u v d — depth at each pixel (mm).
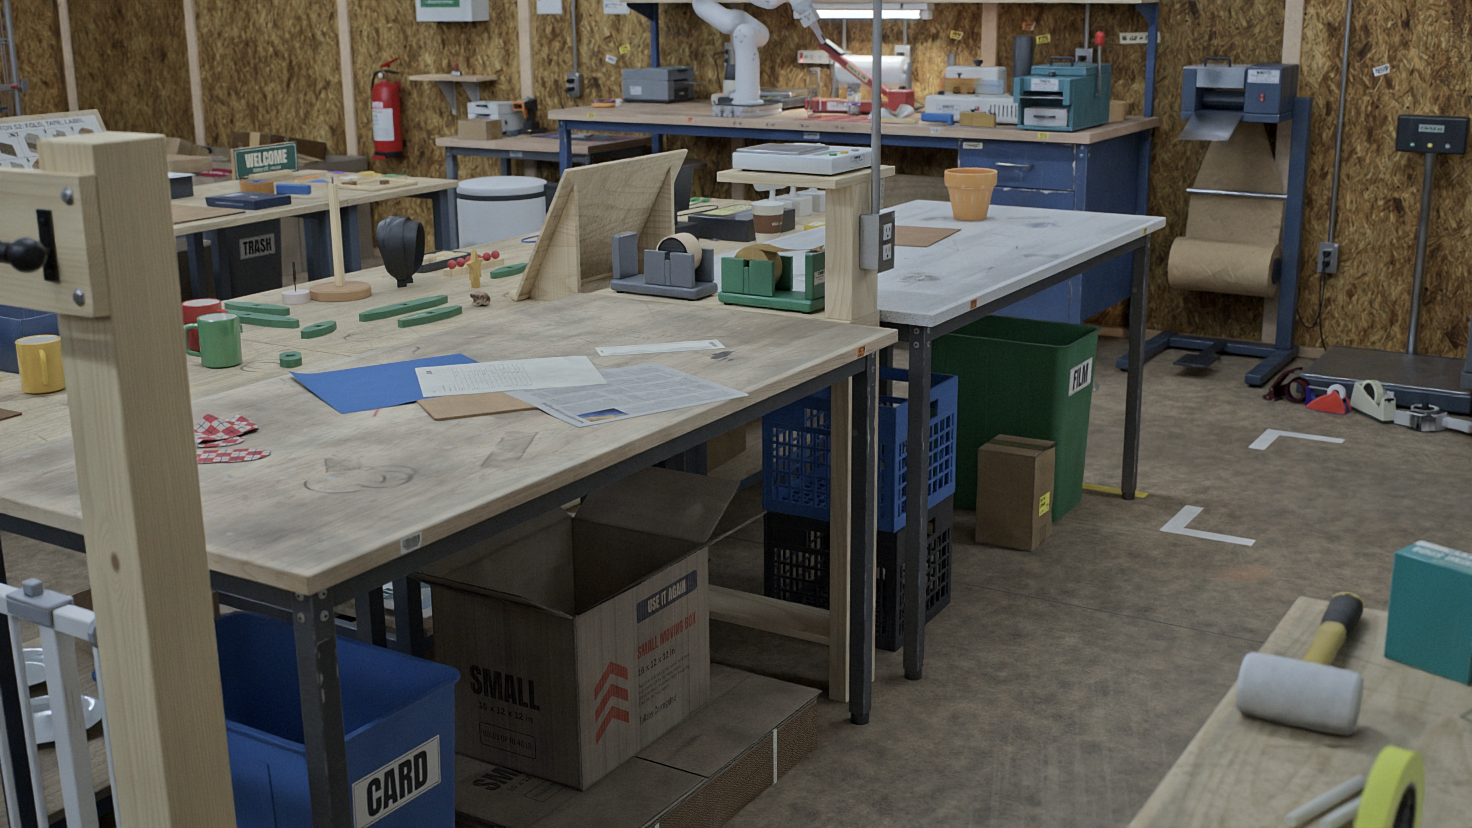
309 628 1876
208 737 1771
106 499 1664
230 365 2963
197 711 1752
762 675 3451
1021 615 3756
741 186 7401
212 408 2528
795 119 6293
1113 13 6329
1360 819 1076
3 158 4906
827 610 3438
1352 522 4357
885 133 6050
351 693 2404
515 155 7451
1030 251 3866
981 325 4626
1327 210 6071
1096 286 6086
